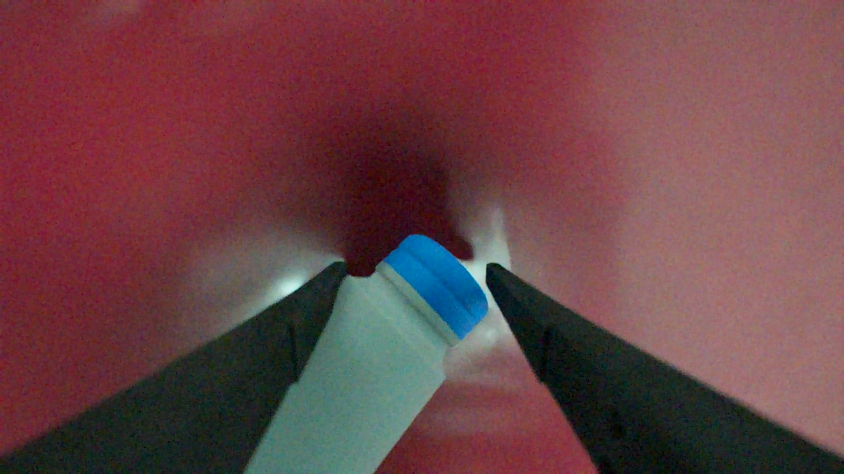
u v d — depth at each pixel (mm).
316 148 126
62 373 128
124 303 127
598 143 134
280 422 81
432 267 98
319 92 124
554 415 147
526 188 134
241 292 130
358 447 85
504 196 134
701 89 135
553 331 63
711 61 134
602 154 135
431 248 101
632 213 139
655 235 141
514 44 127
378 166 128
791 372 154
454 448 145
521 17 126
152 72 118
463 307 99
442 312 96
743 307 148
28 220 121
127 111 119
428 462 145
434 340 98
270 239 128
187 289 128
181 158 122
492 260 136
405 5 122
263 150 124
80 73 117
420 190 131
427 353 94
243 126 123
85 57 116
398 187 130
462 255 135
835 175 144
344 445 83
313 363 86
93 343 128
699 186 140
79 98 118
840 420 159
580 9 127
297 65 122
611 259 140
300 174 126
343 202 129
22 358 126
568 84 130
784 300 149
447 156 130
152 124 120
